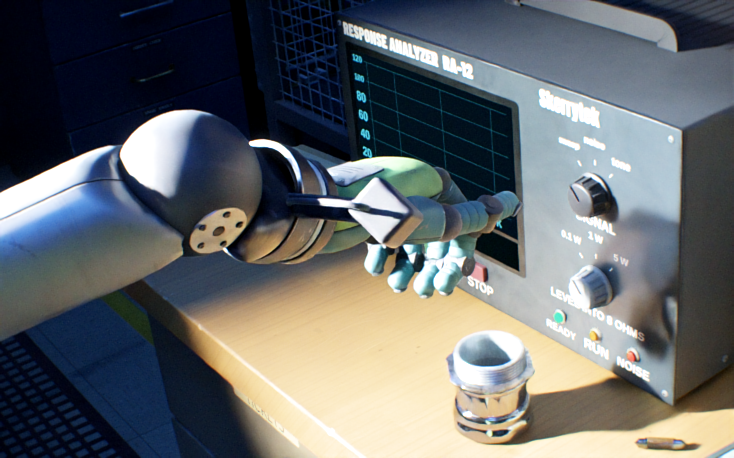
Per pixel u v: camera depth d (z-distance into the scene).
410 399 0.871
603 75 0.810
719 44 0.843
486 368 0.790
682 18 0.898
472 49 0.876
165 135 0.579
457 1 0.979
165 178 0.571
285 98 1.871
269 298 1.014
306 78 1.898
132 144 0.587
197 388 1.099
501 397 0.799
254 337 0.963
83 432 2.379
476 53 0.868
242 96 3.198
